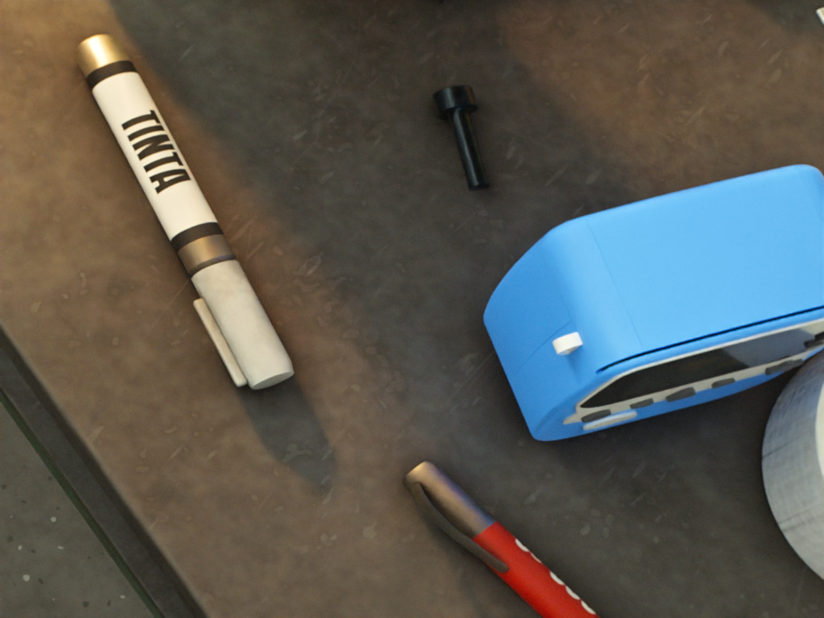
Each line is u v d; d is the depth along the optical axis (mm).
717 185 558
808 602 645
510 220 666
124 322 645
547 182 670
